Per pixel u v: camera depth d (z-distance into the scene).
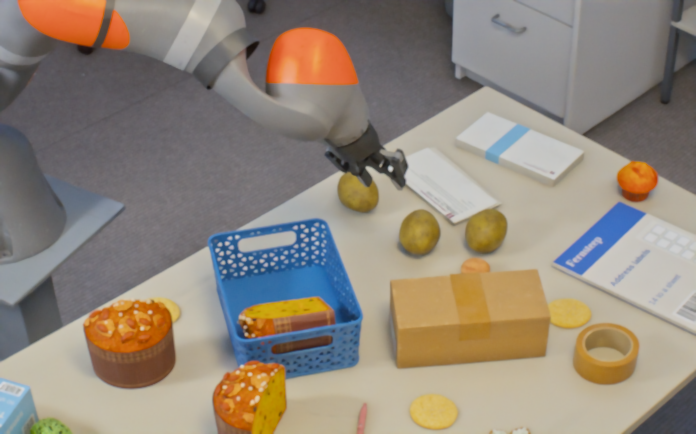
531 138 2.698
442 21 4.452
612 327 2.219
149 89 4.193
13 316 2.706
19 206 2.513
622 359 2.157
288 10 4.540
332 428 2.127
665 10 3.938
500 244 2.435
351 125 2.164
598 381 2.171
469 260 2.391
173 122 4.049
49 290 2.742
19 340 2.747
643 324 2.284
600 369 2.154
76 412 2.170
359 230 2.523
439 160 2.667
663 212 2.525
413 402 2.157
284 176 3.822
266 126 2.114
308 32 2.108
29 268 2.523
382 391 2.189
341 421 2.139
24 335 2.724
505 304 2.206
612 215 2.508
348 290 2.259
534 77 3.882
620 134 3.920
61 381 2.228
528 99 3.941
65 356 2.277
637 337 2.259
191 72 2.117
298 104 2.073
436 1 4.555
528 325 2.186
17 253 2.533
